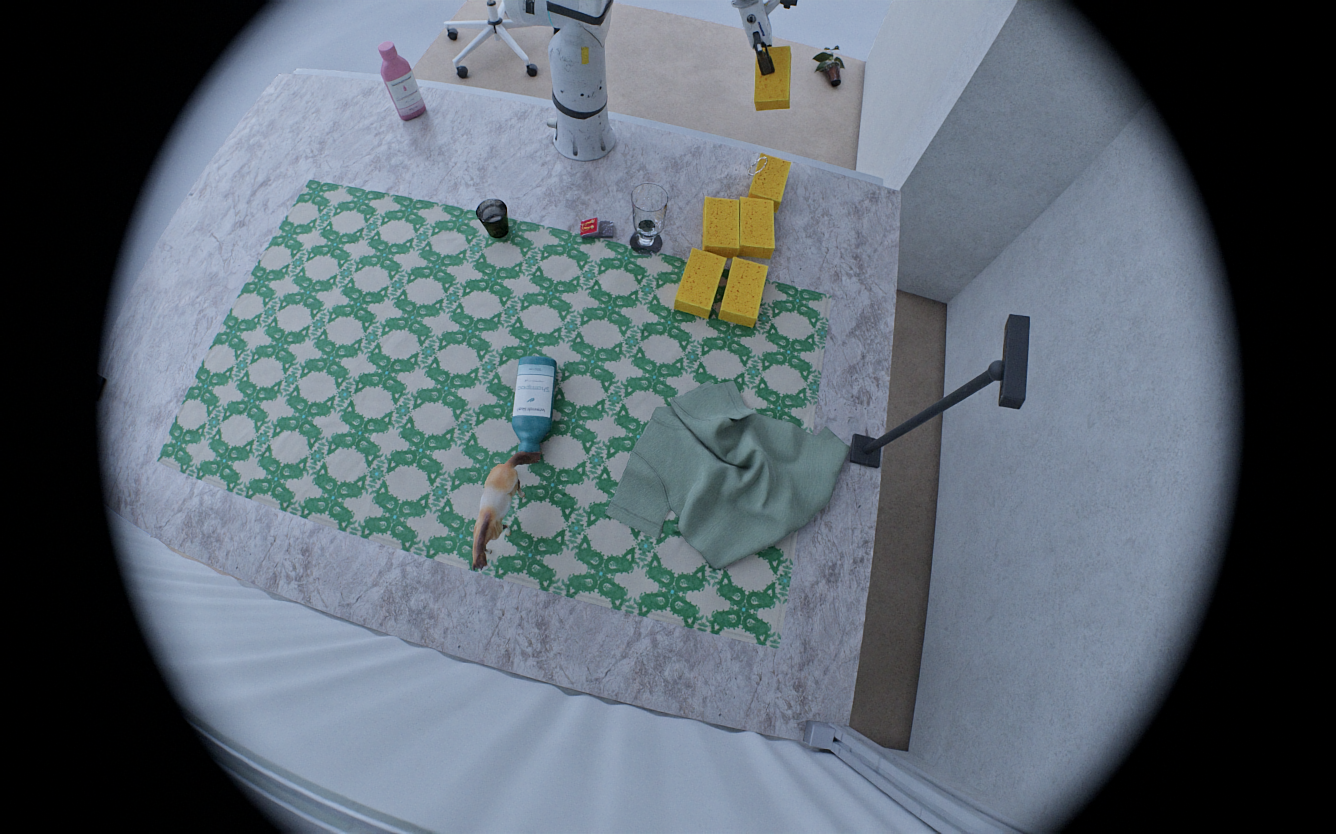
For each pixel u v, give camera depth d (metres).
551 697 0.766
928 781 0.564
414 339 1.028
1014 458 1.490
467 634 0.851
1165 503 0.918
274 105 1.240
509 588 0.883
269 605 0.755
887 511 1.857
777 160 1.214
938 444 1.963
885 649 1.690
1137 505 0.995
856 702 1.626
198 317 1.010
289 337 1.009
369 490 0.919
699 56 2.634
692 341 1.073
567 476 0.957
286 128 1.210
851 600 0.918
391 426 0.963
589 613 0.879
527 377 0.969
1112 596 0.996
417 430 0.965
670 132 1.273
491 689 0.724
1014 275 1.705
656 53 2.618
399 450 0.949
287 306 1.033
